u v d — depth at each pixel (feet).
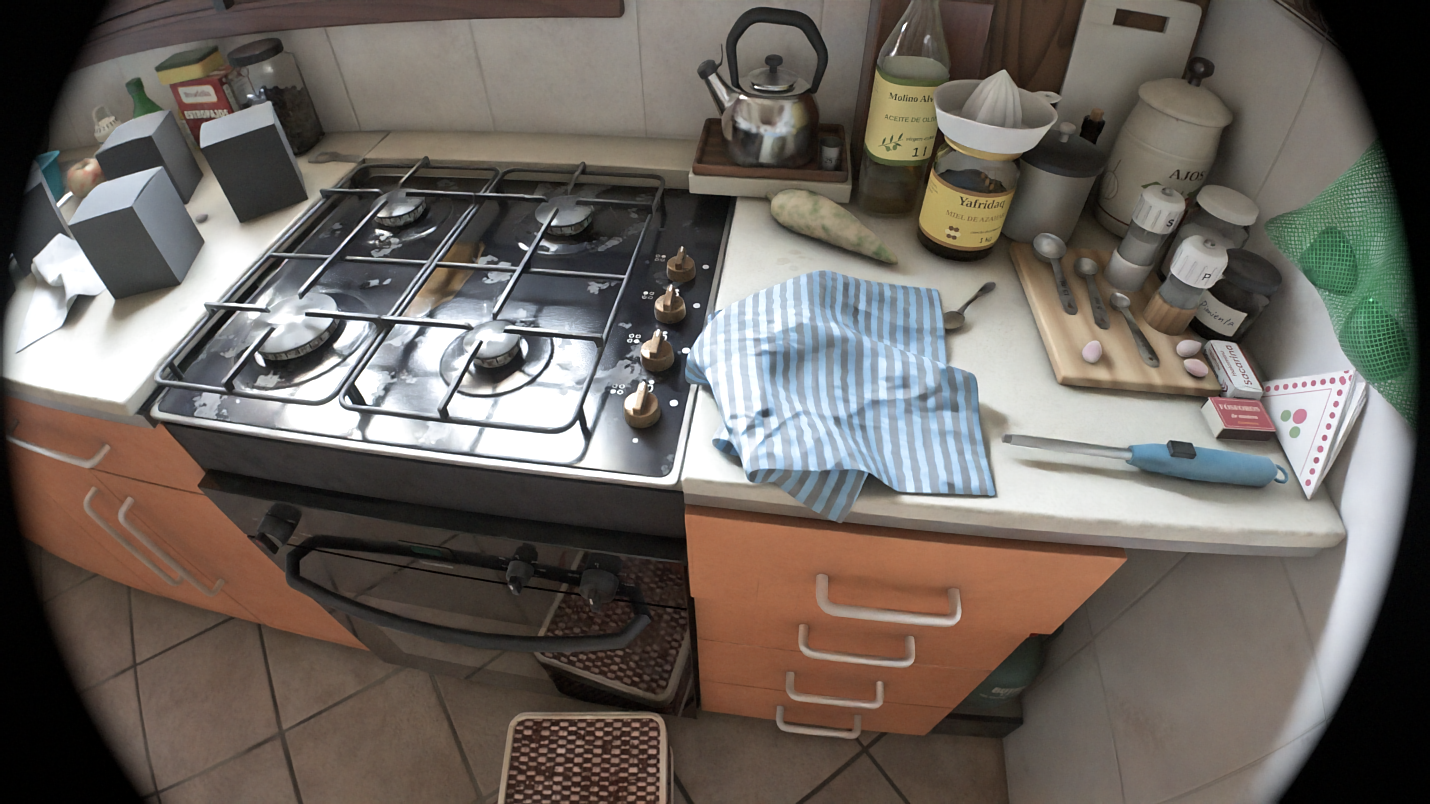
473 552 2.176
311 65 3.019
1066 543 1.710
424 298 2.348
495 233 2.655
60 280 2.256
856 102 2.804
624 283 2.244
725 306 2.168
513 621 2.636
